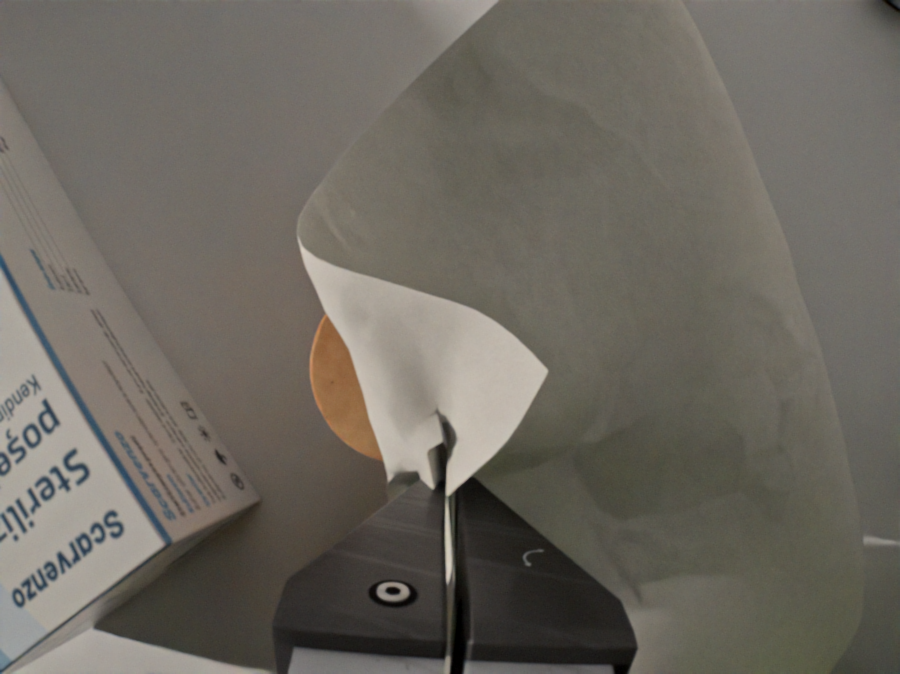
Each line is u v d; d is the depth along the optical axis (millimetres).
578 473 167
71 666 254
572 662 97
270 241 253
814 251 232
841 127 233
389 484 154
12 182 222
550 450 163
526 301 154
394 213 151
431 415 147
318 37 255
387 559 116
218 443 246
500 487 167
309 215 140
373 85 252
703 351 168
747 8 239
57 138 265
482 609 103
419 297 127
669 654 169
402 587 106
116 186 261
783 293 179
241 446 250
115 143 262
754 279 173
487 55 152
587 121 158
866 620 224
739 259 171
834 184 233
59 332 193
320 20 255
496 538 126
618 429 165
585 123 158
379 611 100
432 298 126
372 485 245
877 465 226
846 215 232
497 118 154
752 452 176
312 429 248
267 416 250
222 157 257
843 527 189
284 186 253
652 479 171
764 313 175
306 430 248
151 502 181
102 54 265
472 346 131
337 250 145
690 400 169
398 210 151
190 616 249
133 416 203
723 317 169
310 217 140
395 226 152
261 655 246
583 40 155
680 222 164
